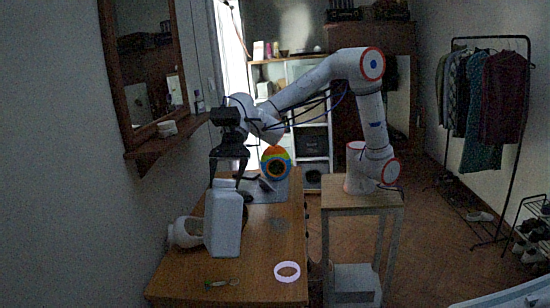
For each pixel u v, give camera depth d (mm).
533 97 1451
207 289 650
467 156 1837
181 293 641
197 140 1242
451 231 1972
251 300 612
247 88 2560
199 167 1244
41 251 367
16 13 304
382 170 962
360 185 1147
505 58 1300
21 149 349
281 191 1138
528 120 1541
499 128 1539
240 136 689
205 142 1350
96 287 497
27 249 336
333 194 1184
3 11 273
